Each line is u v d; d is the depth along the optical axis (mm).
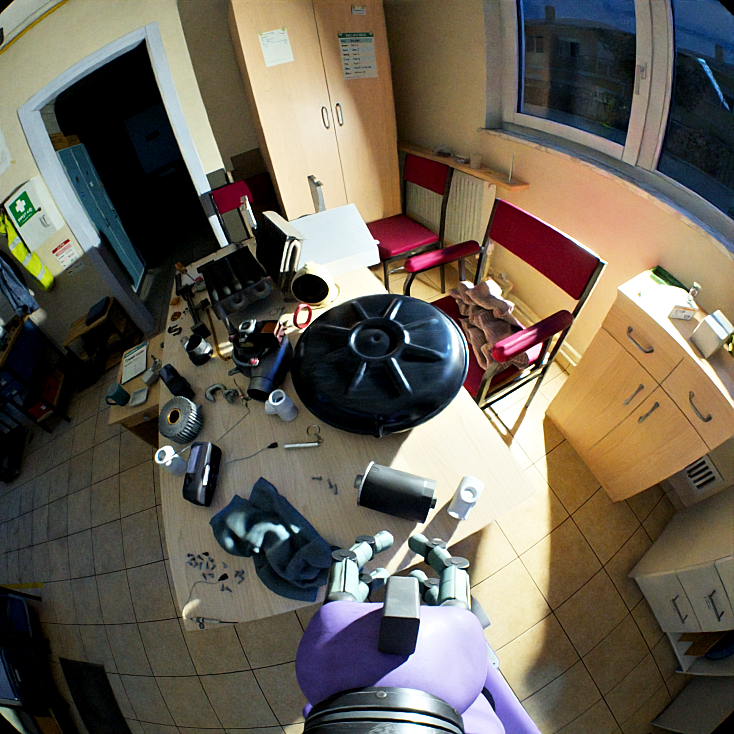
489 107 1077
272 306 856
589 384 947
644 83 400
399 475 444
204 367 736
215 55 989
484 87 992
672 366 576
